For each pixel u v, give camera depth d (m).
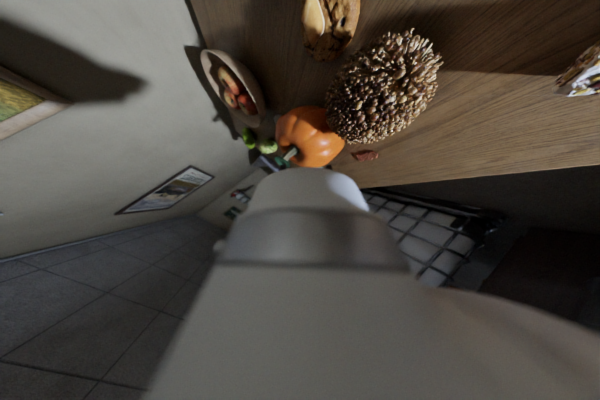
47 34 0.247
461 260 0.923
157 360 0.628
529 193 0.734
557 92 0.121
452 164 0.261
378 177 0.423
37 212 0.523
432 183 1.047
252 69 0.356
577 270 0.660
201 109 0.602
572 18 0.111
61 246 0.770
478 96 0.173
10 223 0.493
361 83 0.154
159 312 0.802
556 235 0.789
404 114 0.164
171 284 0.993
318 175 0.073
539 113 0.157
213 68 0.386
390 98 0.151
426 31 0.156
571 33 0.115
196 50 0.409
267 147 0.631
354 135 0.215
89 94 0.345
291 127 0.299
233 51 0.343
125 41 0.310
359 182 0.512
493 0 0.122
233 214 2.530
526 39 0.128
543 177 0.648
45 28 0.242
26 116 0.300
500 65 0.146
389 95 0.149
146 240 1.209
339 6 0.168
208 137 0.804
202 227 2.125
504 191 0.798
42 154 0.386
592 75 0.103
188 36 0.371
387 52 0.147
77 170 0.485
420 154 0.281
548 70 0.134
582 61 0.113
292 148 0.359
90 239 0.902
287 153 0.359
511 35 0.130
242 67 0.325
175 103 0.505
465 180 0.878
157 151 0.646
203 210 2.399
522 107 0.160
